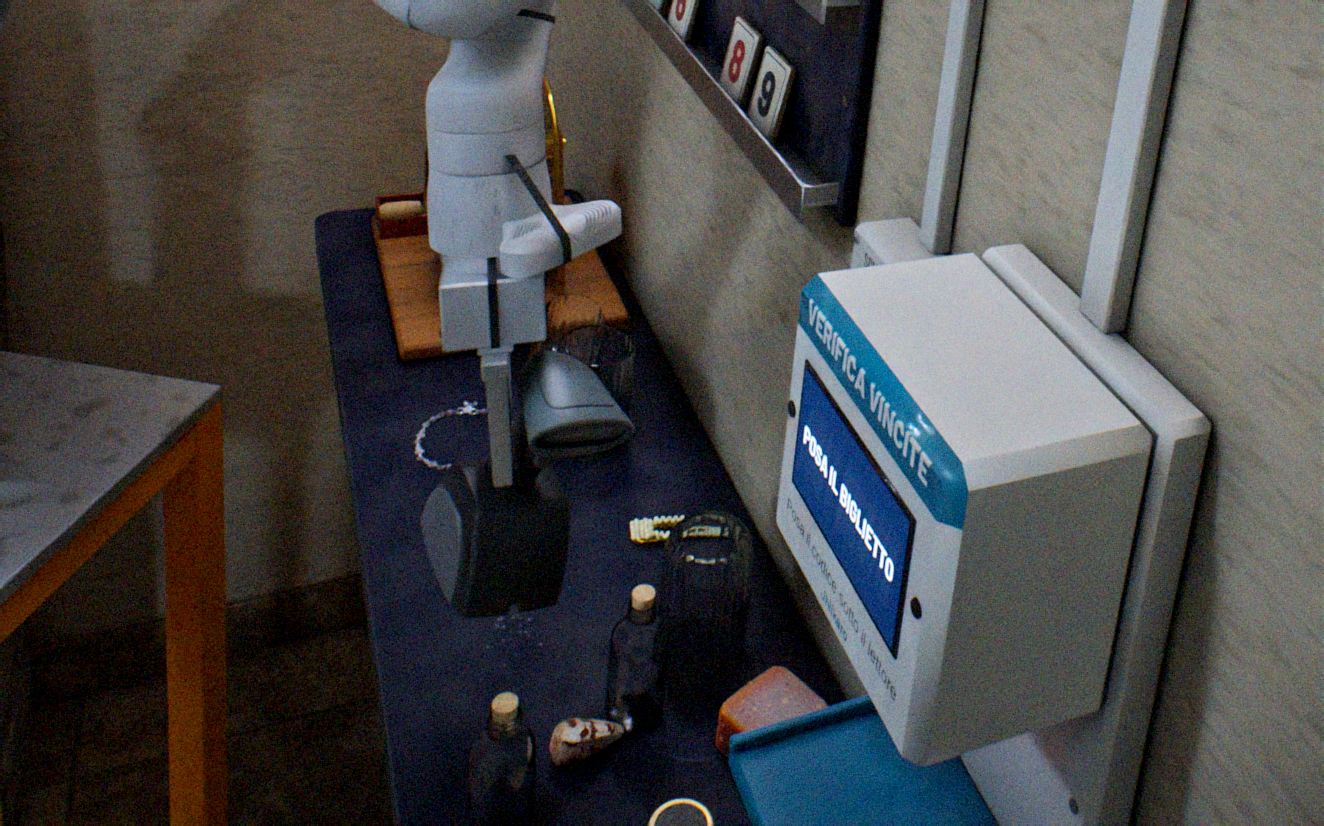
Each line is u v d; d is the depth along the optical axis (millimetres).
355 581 2196
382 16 1927
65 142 1803
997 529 560
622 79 1492
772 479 1109
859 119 917
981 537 557
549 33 862
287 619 2165
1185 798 635
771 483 1112
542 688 964
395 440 1195
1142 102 622
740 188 1158
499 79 827
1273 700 578
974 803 739
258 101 1892
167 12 1804
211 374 1989
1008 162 758
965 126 794
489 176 826
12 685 1872
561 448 836
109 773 1942
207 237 1922
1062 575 587
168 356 1954
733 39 1095
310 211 1974
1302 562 559
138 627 2062
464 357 1322
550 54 1817
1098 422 587
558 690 963
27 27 1740
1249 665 591
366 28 1923
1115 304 652
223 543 1339
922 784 746
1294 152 554
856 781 742
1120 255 643
